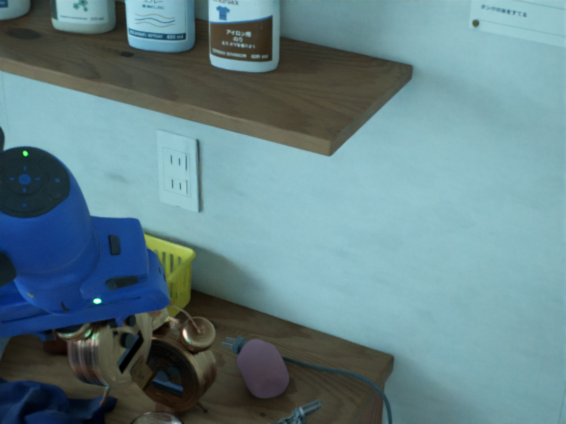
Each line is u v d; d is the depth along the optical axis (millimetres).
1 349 1550
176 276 1607
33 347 1584
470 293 1473
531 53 1280
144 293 1115
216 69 1336
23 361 1557
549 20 1249
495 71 1311
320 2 1381
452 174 1403
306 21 1403
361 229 1511
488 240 1422
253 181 1563
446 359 1543
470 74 1328
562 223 1361
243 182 1573
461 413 1575
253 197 1576
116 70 1328
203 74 1323
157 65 1343
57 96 1669
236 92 1281
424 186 1431
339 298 1586
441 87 1355
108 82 1299
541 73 1285
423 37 1336
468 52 1317
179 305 1648
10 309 1104
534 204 1367
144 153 1638
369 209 1490
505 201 1385
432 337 1538
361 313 1579
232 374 1540
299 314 1636
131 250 1071
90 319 1161
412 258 1492
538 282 1415
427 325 1532
